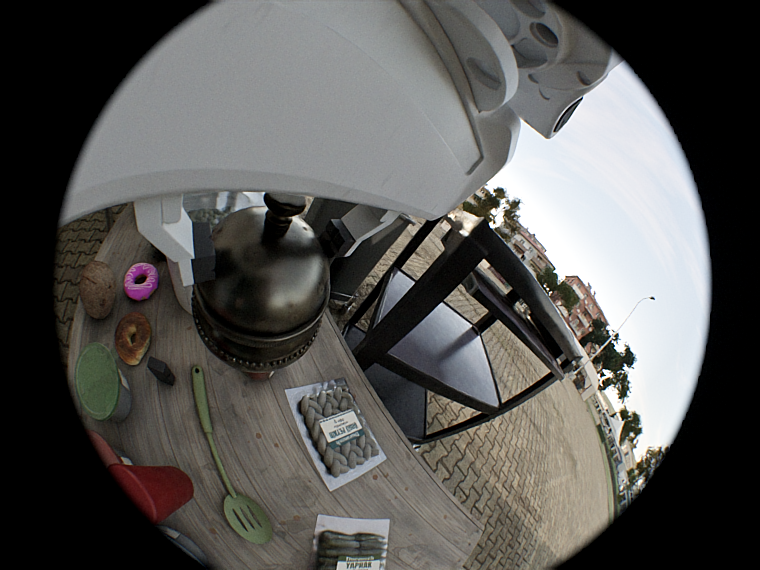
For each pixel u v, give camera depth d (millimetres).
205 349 254
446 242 570
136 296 161
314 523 131
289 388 322
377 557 84
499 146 63
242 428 207
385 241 1121
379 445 327
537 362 4648
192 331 253
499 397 629
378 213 99
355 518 167
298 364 375
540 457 1297
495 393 645
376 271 2362
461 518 206
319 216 899
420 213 103
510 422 1608
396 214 104
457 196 108
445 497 260
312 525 126
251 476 151
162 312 215
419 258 3977
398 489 252
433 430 1096
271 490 150
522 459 1174
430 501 243
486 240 307
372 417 376
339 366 436
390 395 938
